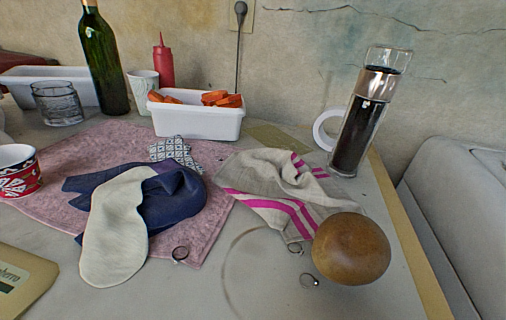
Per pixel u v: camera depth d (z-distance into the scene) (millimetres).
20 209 302
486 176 365
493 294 289
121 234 267
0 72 740
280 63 692
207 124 498
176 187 327
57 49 889
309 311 234
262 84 741
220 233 307
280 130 621
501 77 567
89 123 541
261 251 289
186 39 731
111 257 254
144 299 229
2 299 211
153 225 280
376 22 577
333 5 583
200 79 791
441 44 565
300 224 333
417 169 522
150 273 251
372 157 538
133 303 225
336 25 603
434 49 574
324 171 463
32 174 314
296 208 345
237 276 258
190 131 504
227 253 282
